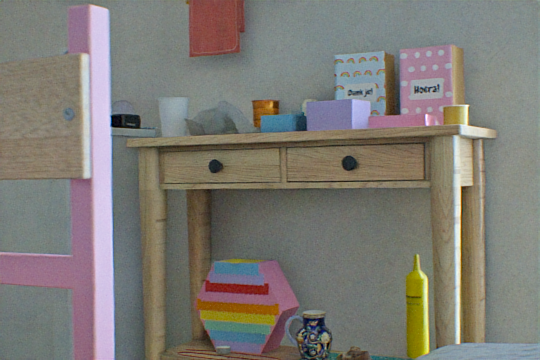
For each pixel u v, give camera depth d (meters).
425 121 1.859
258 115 2.278
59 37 2.756
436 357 1.447
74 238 0.903
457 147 1.851
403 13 2.196
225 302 2.247
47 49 2.782
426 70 2.051
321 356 2.080
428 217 2.170
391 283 2.220
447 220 1.832
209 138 2.091
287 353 2.208
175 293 2.548
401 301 2.207
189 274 2.419
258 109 2.277
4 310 2.347
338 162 1.967
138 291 2.488
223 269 2.248
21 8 2.835
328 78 2.300
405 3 2.194
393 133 1.862
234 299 2.231
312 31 2.322
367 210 2.250
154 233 2.205
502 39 2.076
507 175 2.074
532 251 2.047
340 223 2.288
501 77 2.078
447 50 2.019
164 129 2.285
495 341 2.092
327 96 2.302
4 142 0.936
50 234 2.263
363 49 2.251
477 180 2.018
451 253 1.829
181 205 2.535
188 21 2.516
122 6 2.632
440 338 1.846
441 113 2.033
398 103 2.206
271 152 2.051
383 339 2.232
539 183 2.038
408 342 1.919
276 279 2.228
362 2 2.251
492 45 2.088
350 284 2.276
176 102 2.270
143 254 2.224
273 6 2.379
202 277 2.399
